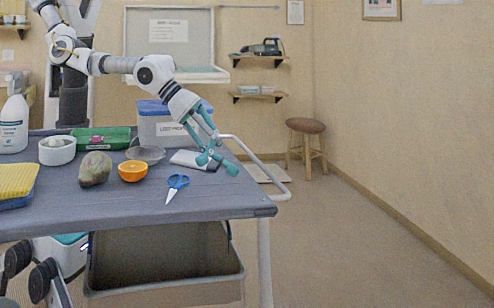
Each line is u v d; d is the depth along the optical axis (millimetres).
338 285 1774
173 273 1140
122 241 1126
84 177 812
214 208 747
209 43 3024
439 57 1985
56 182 848
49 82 2514
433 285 1913
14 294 1689
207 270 1138
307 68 3162
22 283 1734
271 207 764
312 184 2661
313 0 3188
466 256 1997
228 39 3062
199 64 3004
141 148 1060
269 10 3130
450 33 1930
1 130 1015
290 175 2796
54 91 2603
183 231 1152
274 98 3104
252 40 3095
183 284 798
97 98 2874
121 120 2897
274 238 2027
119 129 1175
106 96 2885
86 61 1066
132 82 2386
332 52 2903
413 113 2143
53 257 1374
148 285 788
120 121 2895
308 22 3181
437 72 1997
